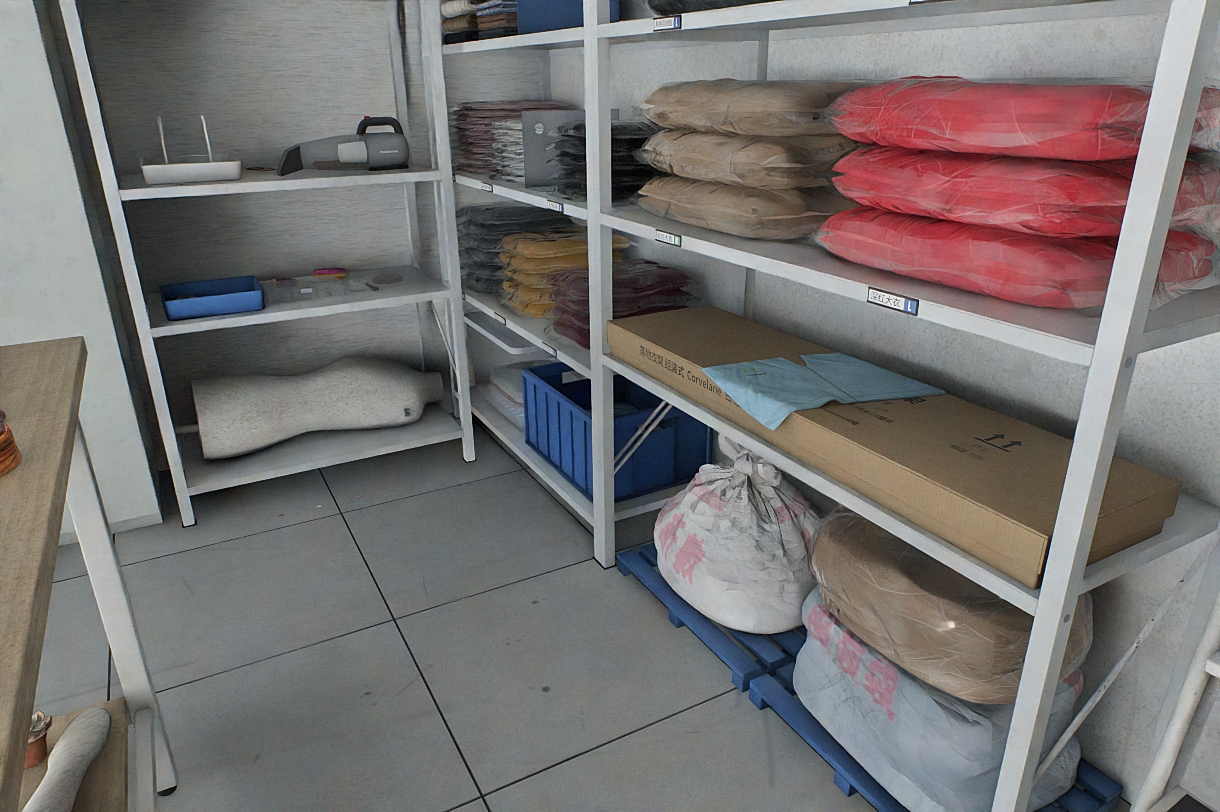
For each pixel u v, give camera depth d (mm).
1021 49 1355
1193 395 1223
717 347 1697
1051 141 926
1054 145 929
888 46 1589
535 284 2380
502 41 2091
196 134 2462
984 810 1301
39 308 2034
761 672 1722
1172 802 1146
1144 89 900
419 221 2875
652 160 1655
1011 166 1023
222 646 1871
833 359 1610
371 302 2433
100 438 2196
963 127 1007
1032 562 1011
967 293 1101
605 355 1919
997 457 1193
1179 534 1146
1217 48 1113
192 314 2246
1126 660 1149
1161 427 1273
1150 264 827
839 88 1434
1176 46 759
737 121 1416
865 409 1371
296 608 2004
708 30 1787
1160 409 1269
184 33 2366
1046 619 999
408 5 2632
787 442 1400
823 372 1539
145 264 2508
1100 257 990
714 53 2059
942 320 1051
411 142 2775
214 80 2440
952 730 1243
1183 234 1050
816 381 1493
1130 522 1079
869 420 1326
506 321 2453
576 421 2243
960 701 1280
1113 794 1404
